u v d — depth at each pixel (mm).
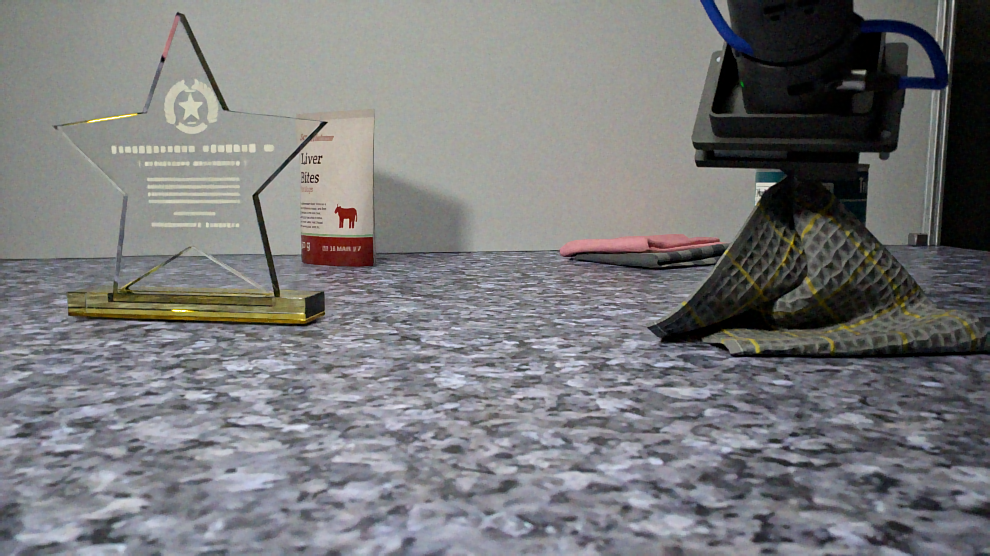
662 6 1047
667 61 1057
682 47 1058
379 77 1008
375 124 1015
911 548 209
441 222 1043
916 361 421
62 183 972
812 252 459
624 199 1074
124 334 502
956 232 1934
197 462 274
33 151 963
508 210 1054
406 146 1024
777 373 396
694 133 442
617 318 553
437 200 1039
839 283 457
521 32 1026
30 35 946
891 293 470
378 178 1025
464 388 370
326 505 238
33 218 973
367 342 475
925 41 354
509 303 621
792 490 248
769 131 417
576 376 391
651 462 273
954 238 1935
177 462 274
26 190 968
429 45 1012
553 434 303
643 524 224
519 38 1027
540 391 364
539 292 680
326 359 430
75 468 269
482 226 1052
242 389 369
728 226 1100
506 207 1053
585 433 304
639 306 604
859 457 277
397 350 452
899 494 245
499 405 342
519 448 287
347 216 880
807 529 220
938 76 364
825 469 266
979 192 1927
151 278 786
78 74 959
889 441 294
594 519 227
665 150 1073
